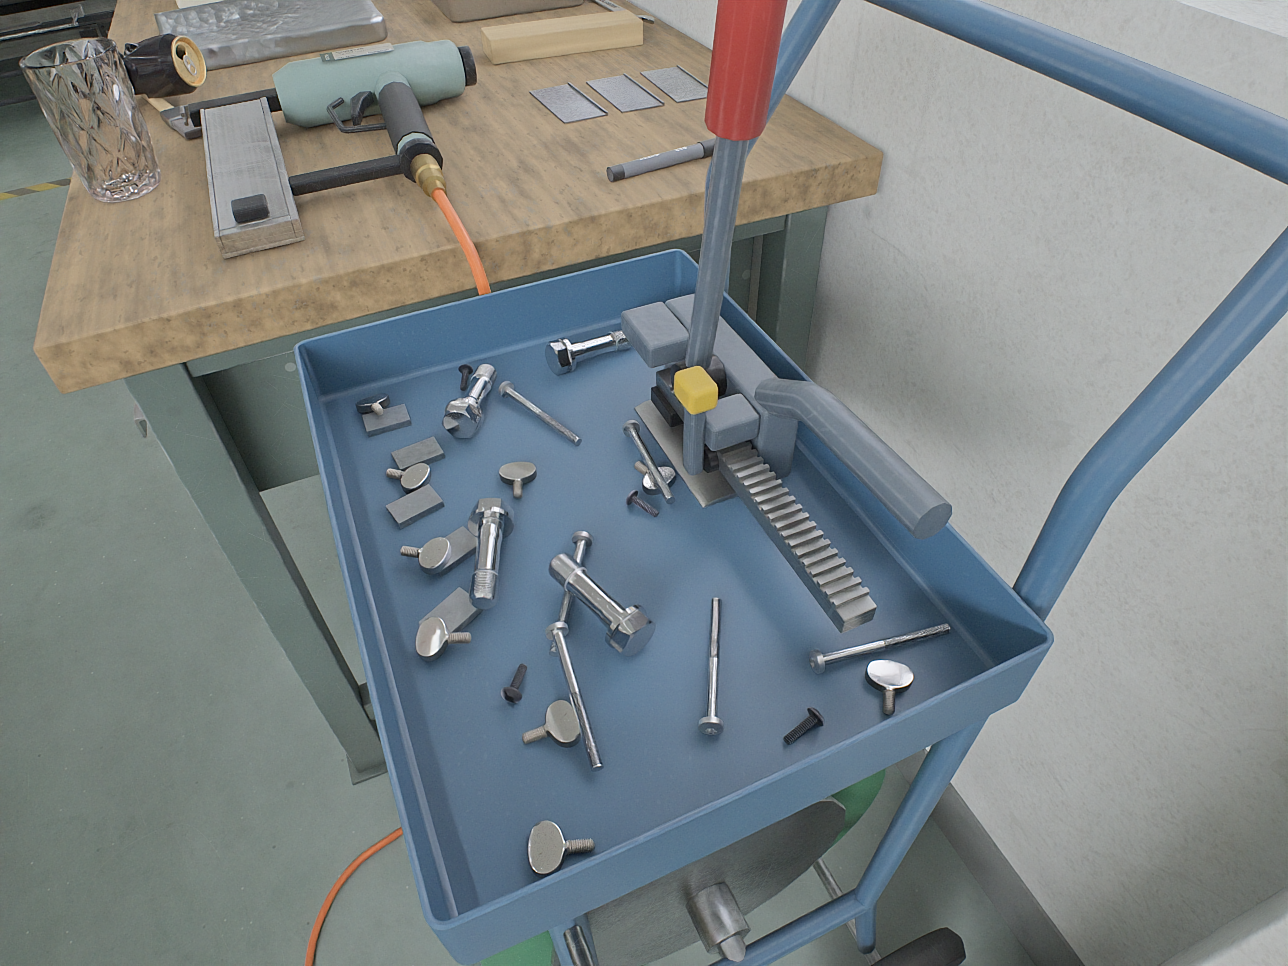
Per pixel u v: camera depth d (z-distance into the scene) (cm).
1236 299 29.4
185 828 111.4
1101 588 70.9
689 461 47.0
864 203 85.7
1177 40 49.9
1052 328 67.4
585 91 90.1
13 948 99.3
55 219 251.4
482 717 39.2
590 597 41.9
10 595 141.6
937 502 35.4
